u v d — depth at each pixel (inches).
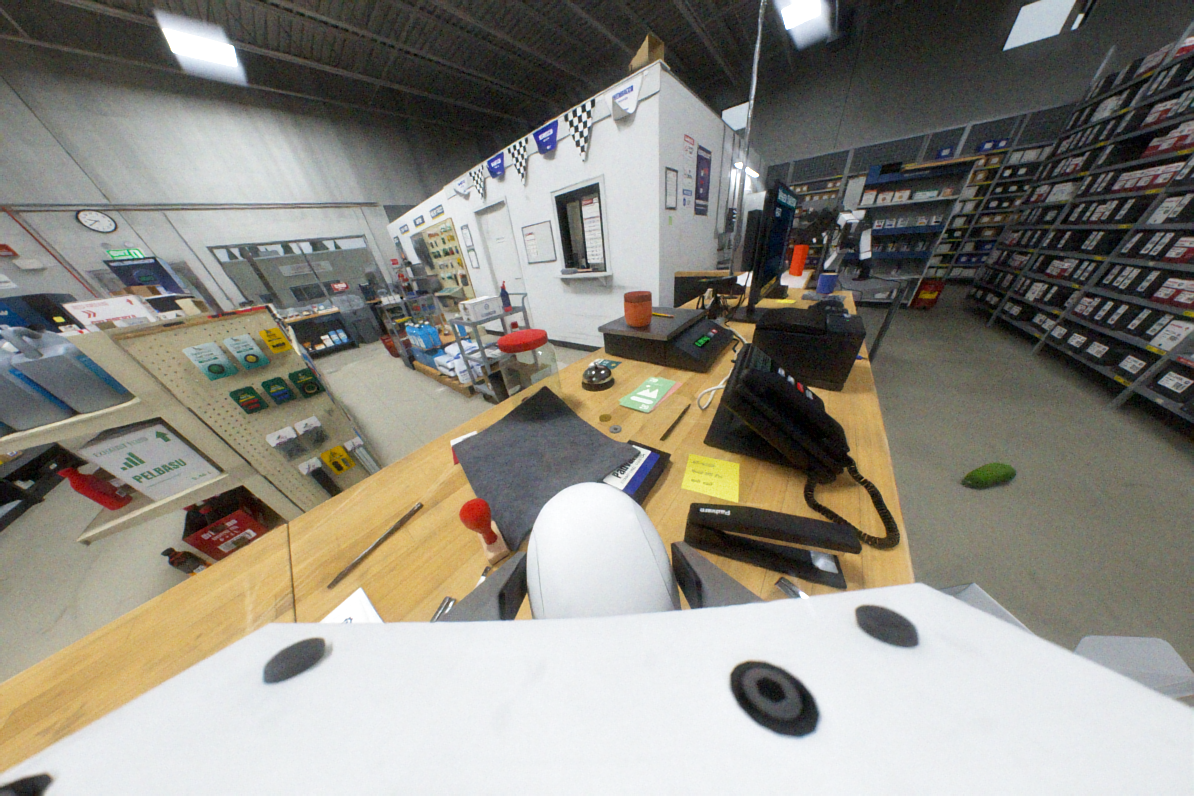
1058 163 102.49
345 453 53.19
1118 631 29.48
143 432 35.76
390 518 14.61
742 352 17.60
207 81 143.26
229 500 50.54
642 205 88.71
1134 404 62.75
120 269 78.35
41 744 7.54
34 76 109.11
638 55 68.46
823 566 9.80
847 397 19.76
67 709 8.26
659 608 3.48
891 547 10.13
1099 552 36.79
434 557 12.34
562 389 26.19
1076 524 40.64
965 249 184.54
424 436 89.01
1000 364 87.67
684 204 98.64
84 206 126.50
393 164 221.78
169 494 38.96
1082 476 47.79
